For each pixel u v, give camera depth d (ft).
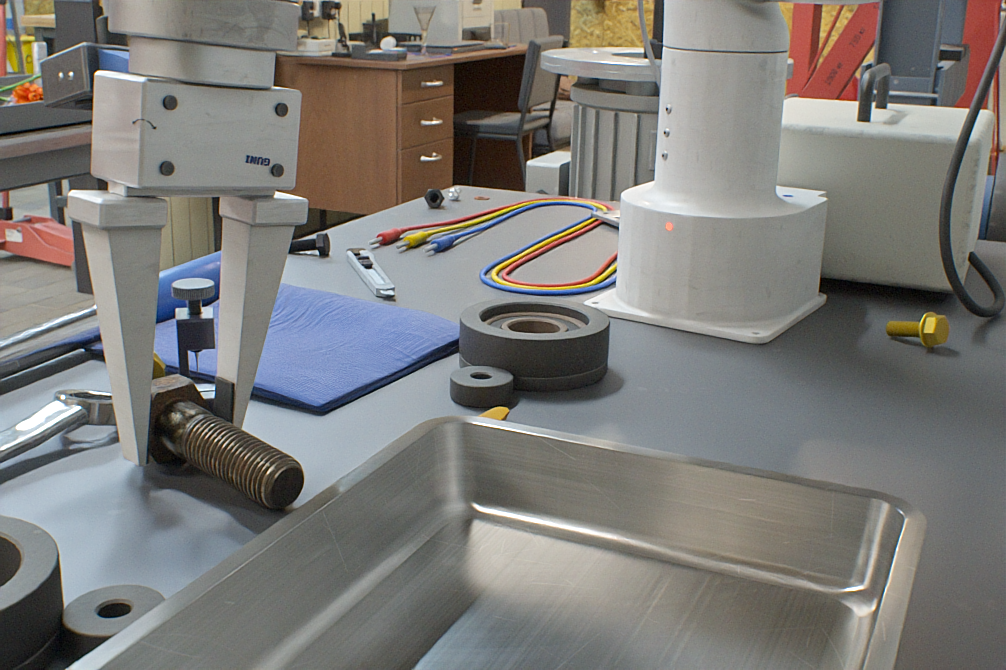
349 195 14.331
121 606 1.328
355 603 1.395
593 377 2.167
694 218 2.434
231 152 1.652
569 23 24.709
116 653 1.061
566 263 3.050
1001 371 2.296
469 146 18.003
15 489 1.685
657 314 2.529
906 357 2.366
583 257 3.117
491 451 1.614
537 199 3.822
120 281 1.605
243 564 1.225
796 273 2.546
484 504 1.628
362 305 2.470
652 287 2.523
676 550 1.522
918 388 2.190
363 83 13.858
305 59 14.019
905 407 2.092
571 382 2.134
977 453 1.897
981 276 2.785
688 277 2.471
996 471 1.830
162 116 1.561
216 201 8.398
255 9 1.556
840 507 1.433
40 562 1.282
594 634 1.343
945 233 2.491
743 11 2.399
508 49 16.184
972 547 1.584
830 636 1.351
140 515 1.616
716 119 2.437
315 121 14.259
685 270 2.470
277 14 1.587
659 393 2.131
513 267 2.965
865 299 2.781
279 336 2.341
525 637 1.333
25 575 1.255
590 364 2.152
